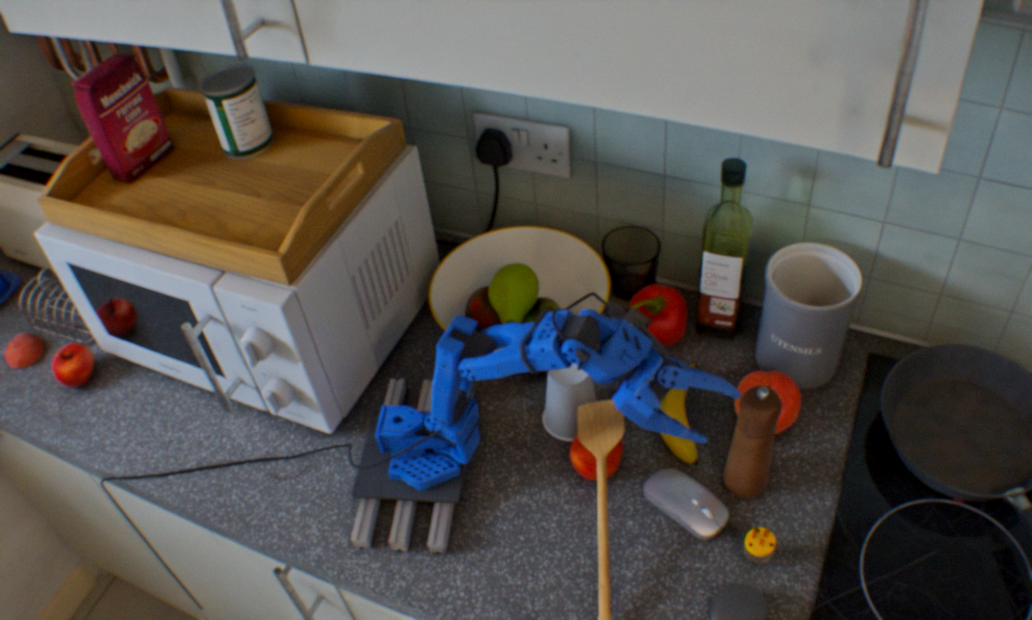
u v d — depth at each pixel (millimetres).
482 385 1198
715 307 1178
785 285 1158
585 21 686
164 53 1342
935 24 567
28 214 1324
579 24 691
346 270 1075
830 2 590
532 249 1293
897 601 916
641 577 977
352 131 1169
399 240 1192
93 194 1142
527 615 954
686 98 699
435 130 1287
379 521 1056
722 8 630
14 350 1283
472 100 1217
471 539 1029
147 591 1815
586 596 965
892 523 986
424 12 743
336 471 1113
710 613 937
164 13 871
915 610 905
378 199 1106
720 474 1066
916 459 1040
